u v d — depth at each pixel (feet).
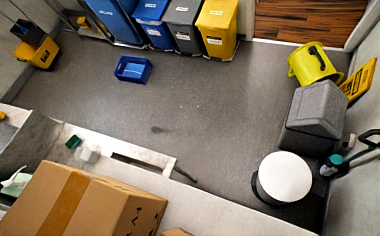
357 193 5.061
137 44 10.399
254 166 7.729
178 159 8.378
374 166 4.666
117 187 1.546
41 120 5.683
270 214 7.114
